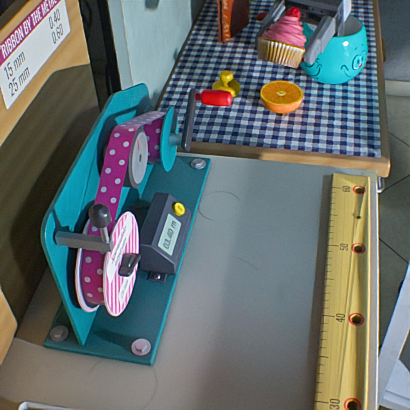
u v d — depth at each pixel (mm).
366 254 661
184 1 1144
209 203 757
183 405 557
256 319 625
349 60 975
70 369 591
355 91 1027
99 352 596
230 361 590
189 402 559
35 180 638
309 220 726
